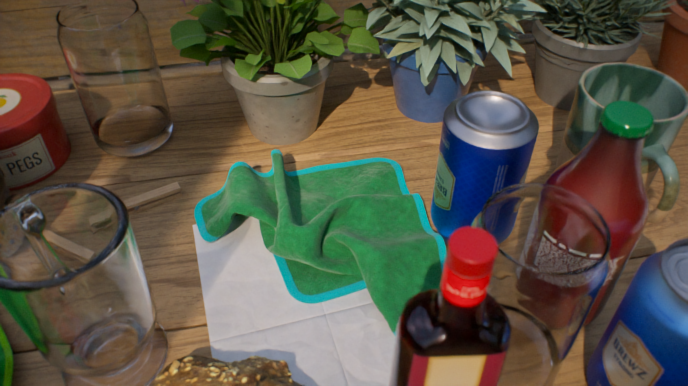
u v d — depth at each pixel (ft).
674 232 1.598
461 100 1.353
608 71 1.591
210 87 2.118
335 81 2.145
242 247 1.558
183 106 2.031
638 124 1.023
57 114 1.770
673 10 1.978
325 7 1.696
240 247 1.558
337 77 2.165
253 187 1.601
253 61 1.620
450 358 0.884
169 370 1.203
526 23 2.739
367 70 2.200
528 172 1.779
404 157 1.830
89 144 1.879
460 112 1.319
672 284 0.981
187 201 1.687
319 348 1.336
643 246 1.561
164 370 1.219
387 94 2.084
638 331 1.035
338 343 1.345
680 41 2.003
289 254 1.456
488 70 2.202
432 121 1.955
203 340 1.352
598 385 1.193
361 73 2.185
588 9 1.721
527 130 1.292
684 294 0.966
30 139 1.656
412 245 1.468
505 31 1.733
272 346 1.339
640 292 1.021
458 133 1.299
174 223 1.623
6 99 1.697
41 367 1.299
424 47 1.661
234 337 1.357
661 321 0.978
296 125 1.815
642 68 1.570
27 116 1.631
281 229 1.443
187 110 2.014
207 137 1.904
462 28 1.564
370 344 1.343
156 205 1.675
